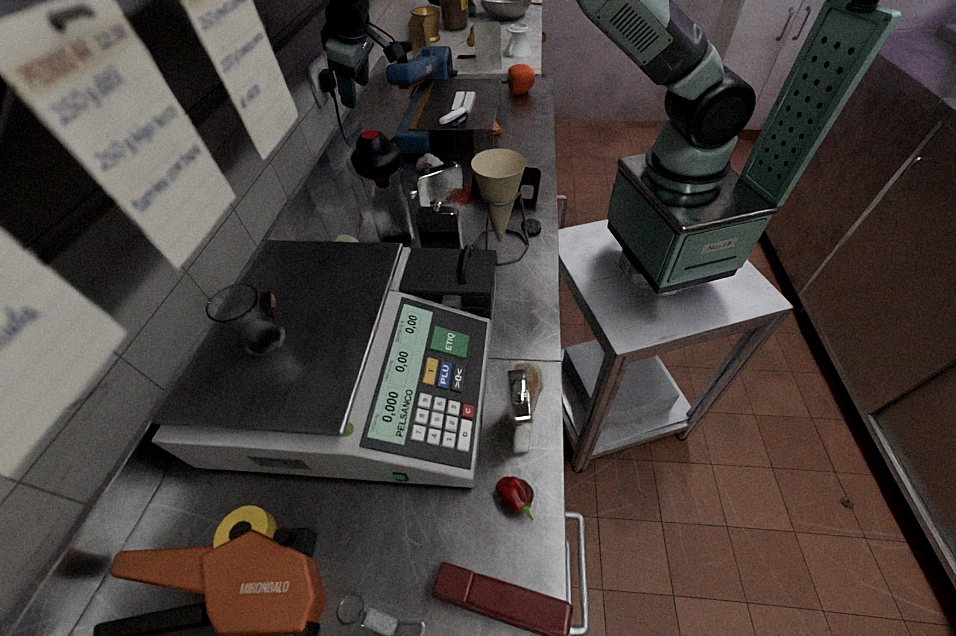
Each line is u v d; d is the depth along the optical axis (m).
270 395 0.511
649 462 1.465
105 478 0.506
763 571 1.249
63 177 0.452
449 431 0.541
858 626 1.166
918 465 1.259
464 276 0.636
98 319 0.217
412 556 0.504
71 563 0.465
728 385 1.208
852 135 1.535
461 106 1.110
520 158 0.724
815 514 1.343
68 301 0.203
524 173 0.920
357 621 0.461
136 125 0.234
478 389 0.593
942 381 1.199
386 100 1.296
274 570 0.463
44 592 0.442
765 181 0.800
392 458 0.498
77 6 0.189
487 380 0.656
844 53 0.622
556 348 0.690
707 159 0.773
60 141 0.449
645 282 0.977
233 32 0.306
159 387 0.577
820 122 0.673
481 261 0.680
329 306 0.600
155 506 0.551
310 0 0.922
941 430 1.197
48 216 0.440
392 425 0.518
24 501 0.432
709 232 0.789
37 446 0.439
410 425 0.527
